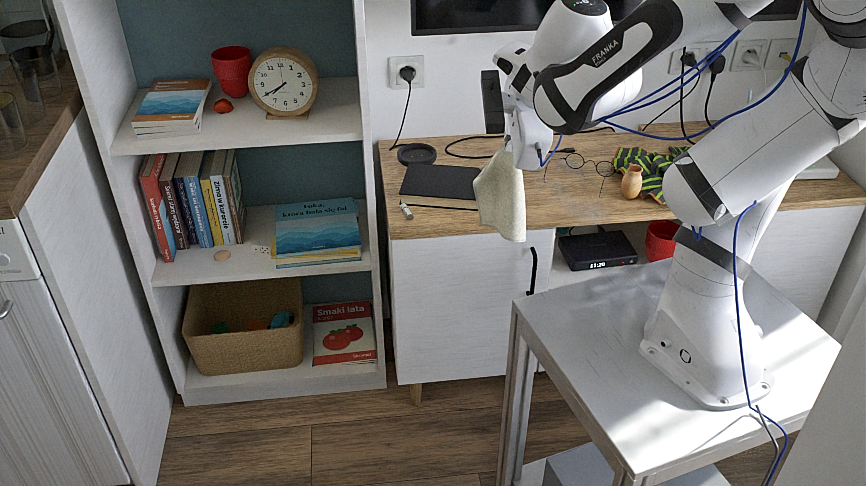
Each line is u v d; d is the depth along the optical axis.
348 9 1.597
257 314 2.045
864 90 0.770
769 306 1.252
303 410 1.900
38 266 1.263
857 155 1.664
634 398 1.088
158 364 1.817
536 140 1.139
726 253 1.017
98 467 1.549
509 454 1.483
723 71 1.805
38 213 1.199
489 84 1.190
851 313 1.764
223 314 2.029
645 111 1.858
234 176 1.697
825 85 0.795
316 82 1.469
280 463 1.766
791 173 0.889
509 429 1.436
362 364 1.909
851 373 0.457
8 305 1.241
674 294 1.104
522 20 1.549
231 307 2.020
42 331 1.302
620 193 1.611
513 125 1.212
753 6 0.820
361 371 1.891
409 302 1.620
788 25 1.759
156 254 1.697
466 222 1.522
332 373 1.885
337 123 1.502
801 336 1.192
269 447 1.804
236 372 1.877
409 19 1.636
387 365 2.029
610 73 0.917
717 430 1.038
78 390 1.402
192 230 1.718
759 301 1.263
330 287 2.075
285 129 1.482
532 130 1.141
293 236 1.717
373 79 1.714
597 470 1.455
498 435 1.832
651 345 1.164
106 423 1.526
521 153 1.151
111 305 1.514
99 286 1.453
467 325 1.686
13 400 1.398
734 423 1.048
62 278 1.276
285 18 1.592
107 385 1.454
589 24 1.009
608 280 1.311
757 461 1.762
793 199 1.590
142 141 1.445
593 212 1.551
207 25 1.580
